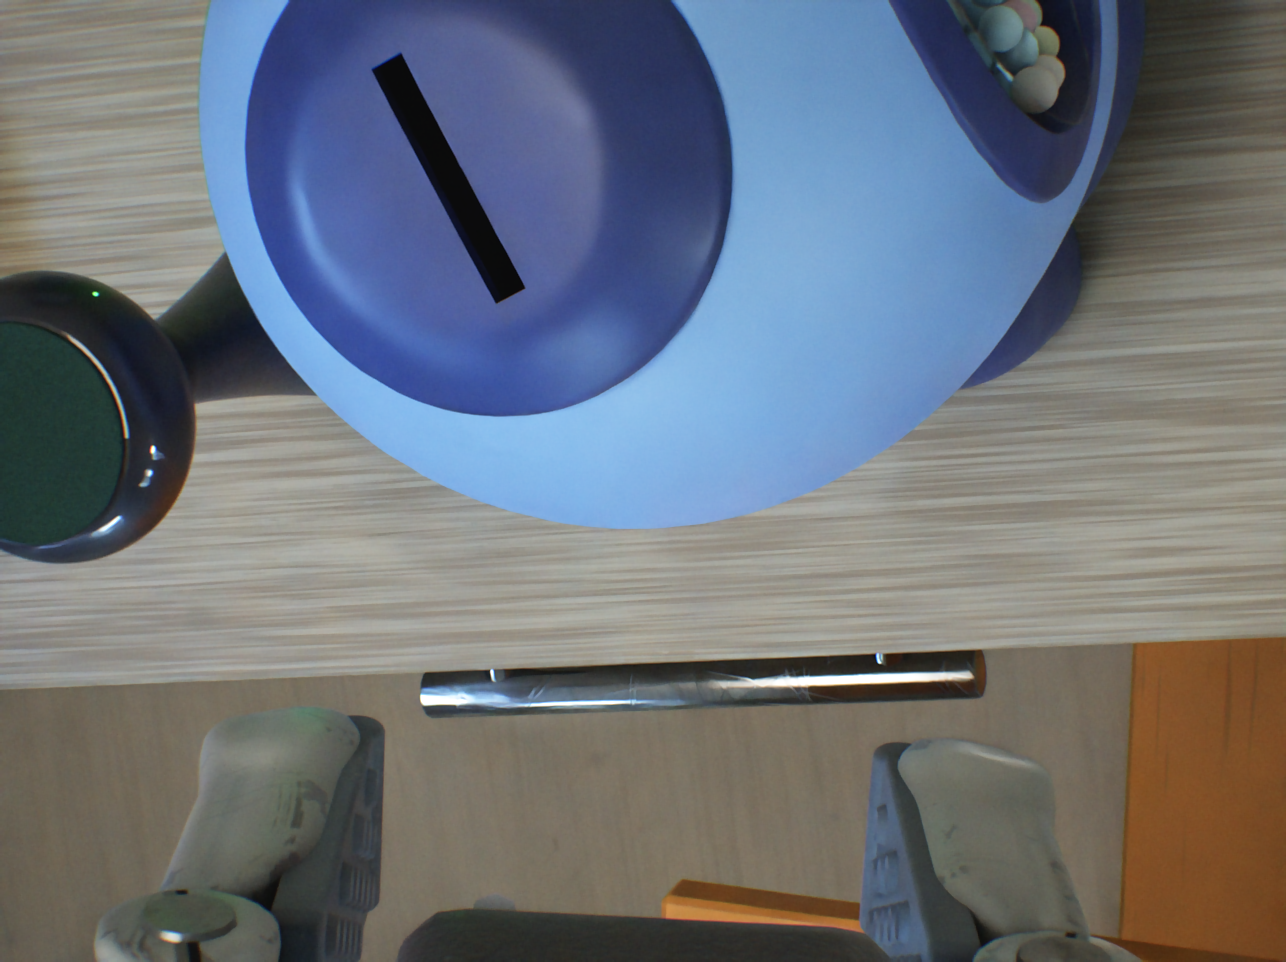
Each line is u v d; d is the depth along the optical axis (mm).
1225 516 622
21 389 523
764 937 151
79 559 534
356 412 474
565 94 425
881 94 444
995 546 637
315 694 1727
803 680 770
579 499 473
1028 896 230
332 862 230
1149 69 606
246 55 456
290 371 596
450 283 436
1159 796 1580
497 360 439
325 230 440
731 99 433
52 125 680
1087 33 504
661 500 474
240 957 214
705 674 779
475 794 1712
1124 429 624
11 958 1827
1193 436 620
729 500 480
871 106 443
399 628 682
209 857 229
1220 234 609
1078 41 504
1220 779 1568
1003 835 239
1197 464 621
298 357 474
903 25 446
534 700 794
